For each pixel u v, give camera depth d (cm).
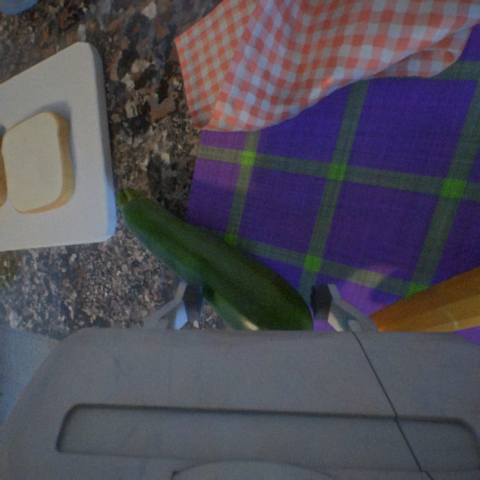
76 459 8.2
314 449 8.4
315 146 18.8
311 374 10.3
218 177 21.9
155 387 10.2
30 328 34.0
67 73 27.0
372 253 17.8
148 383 10.4
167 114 23.9
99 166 26.0
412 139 16.5
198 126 21.4
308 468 7.0
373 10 15.0
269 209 20.4
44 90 28.6
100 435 9.0
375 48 15.2
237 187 21.3
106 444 8.8
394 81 16.8
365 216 17.8
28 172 28.5
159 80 24.1
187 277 18.7
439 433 8.6
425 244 16.6
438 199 16.2
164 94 23.9
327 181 18.6
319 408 9.2
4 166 32.0
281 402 9.5
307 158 19.1
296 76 18.5
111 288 27.8
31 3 27.6
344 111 18.0
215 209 22.2
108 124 26.8
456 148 15.7
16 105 30.7
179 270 19.2
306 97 17.6
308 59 17.9
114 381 10.5
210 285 17.3
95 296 28.9
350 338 11.7
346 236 18.3
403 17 14.6
